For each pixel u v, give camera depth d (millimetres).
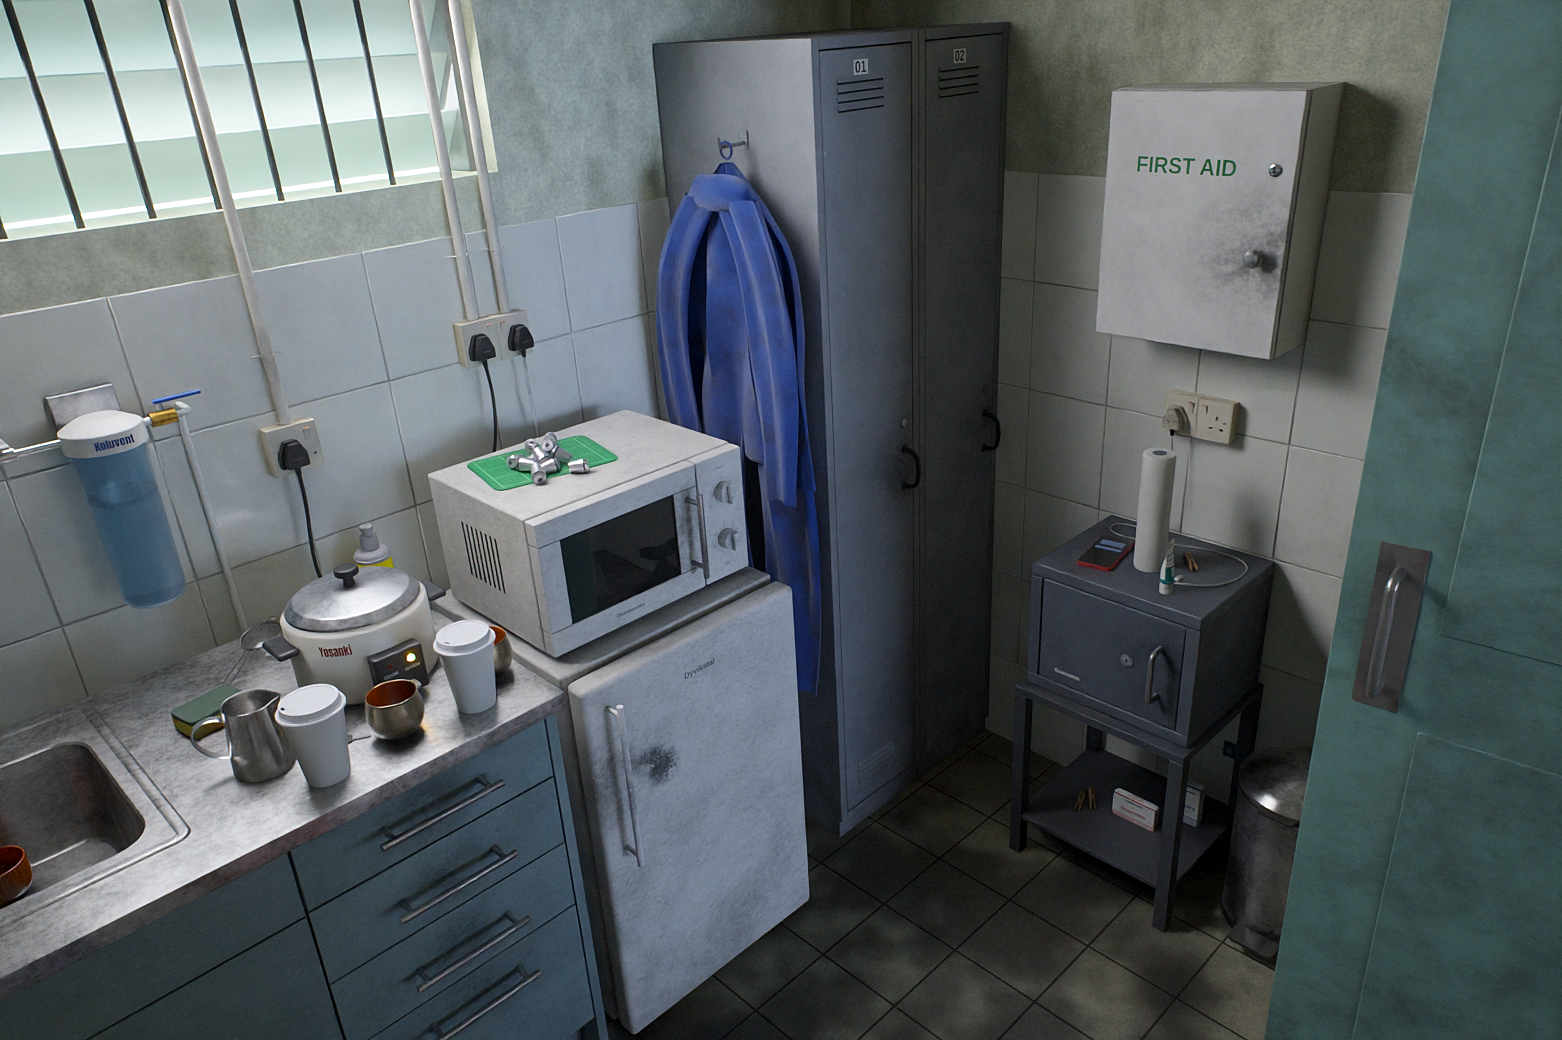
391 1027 1763
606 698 1888
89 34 1691
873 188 2186
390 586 1795
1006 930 2434
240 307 1846
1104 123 2272
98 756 1682
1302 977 1878
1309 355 2127
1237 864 2350
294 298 1903
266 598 2008
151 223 1730
